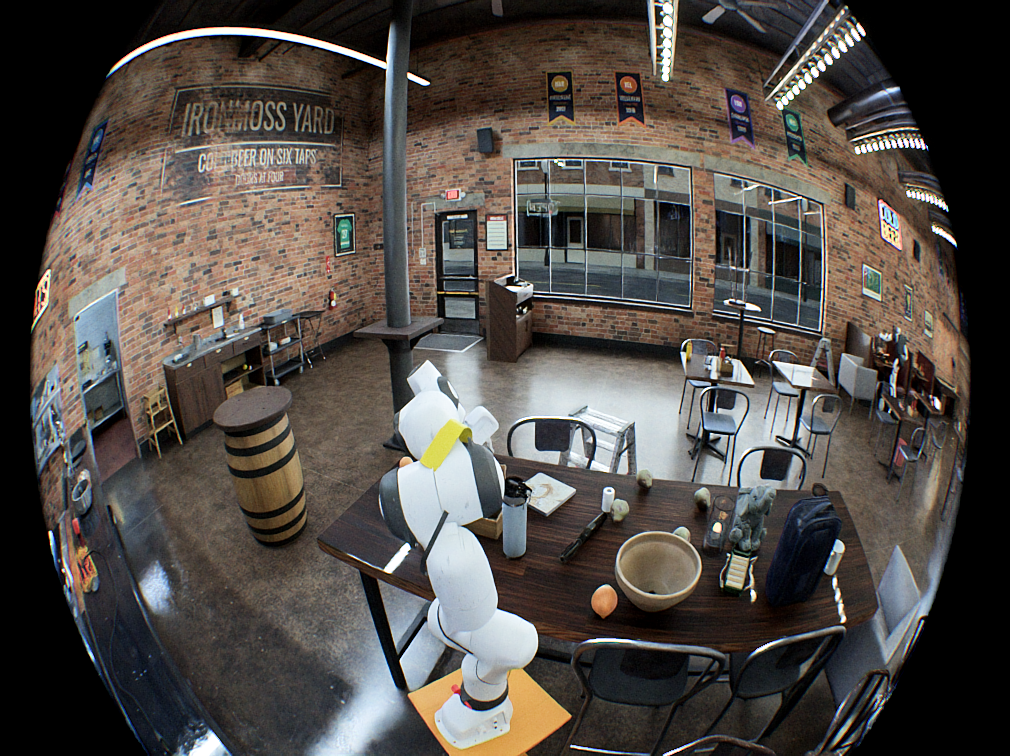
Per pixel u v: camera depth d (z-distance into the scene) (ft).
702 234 19.680
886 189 11.190
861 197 13.271
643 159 19.861
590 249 22.887
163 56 5.952
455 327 27.409
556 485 5.609
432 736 4.713
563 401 16.745
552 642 6.571
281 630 6.181
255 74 13.939
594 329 23.635
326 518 9.812
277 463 8.110
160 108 8.093
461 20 18.314
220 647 5.132
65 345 4.971
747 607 3.157
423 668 6.014
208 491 10.077
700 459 12.008
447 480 2.091
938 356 9.984
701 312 20.910
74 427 5.917
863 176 12.528
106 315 12.747
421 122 23.766
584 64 19.108
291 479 8.542
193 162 12.040
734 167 17.636
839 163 13.588
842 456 10.446
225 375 16.310
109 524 2.649
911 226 9.993
